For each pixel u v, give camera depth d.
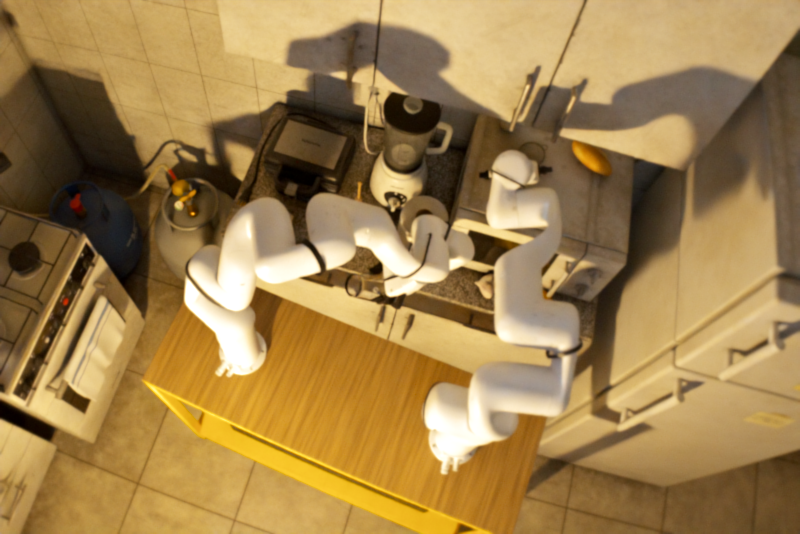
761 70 1.020
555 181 1.643
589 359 1.931
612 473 2.273
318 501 2.316
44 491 2.331
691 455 1.819
